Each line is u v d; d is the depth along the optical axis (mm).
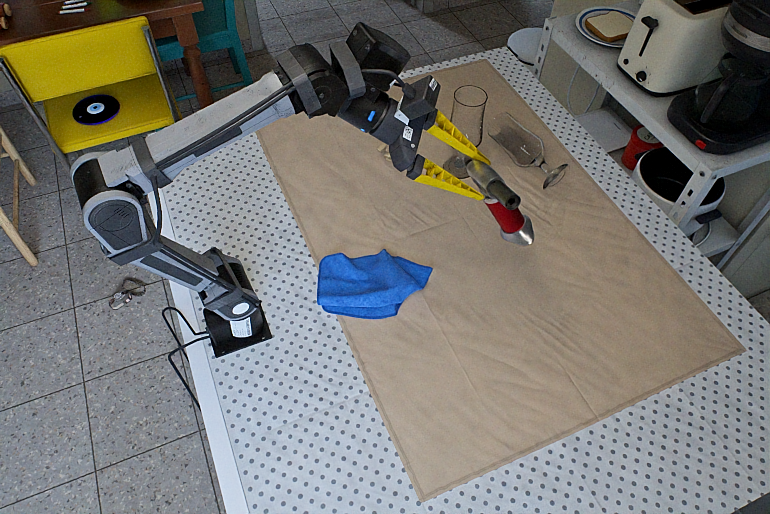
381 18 3136
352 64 685
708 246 1563
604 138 1794
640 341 1012
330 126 1338
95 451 1689
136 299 2009
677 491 859
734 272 1766
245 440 890
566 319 1036
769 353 1005
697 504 849
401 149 754
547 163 1280
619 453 892
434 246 1130
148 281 2056
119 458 1678
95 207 627
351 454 881
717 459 890
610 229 1168
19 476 1641
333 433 900
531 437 903
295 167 1253
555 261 1115
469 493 850
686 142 1237
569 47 1469
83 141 1834
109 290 2029
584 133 1346
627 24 1471
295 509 831
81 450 1690
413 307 1043
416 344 997
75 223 2210
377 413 921
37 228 2191
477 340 1005
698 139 1205
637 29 1291
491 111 1385
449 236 1146
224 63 2853
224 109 664
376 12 3171
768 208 1479
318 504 836
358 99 726
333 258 1096
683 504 848
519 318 1034
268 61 2872
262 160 1265
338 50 698
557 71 2142
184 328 1010
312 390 942
